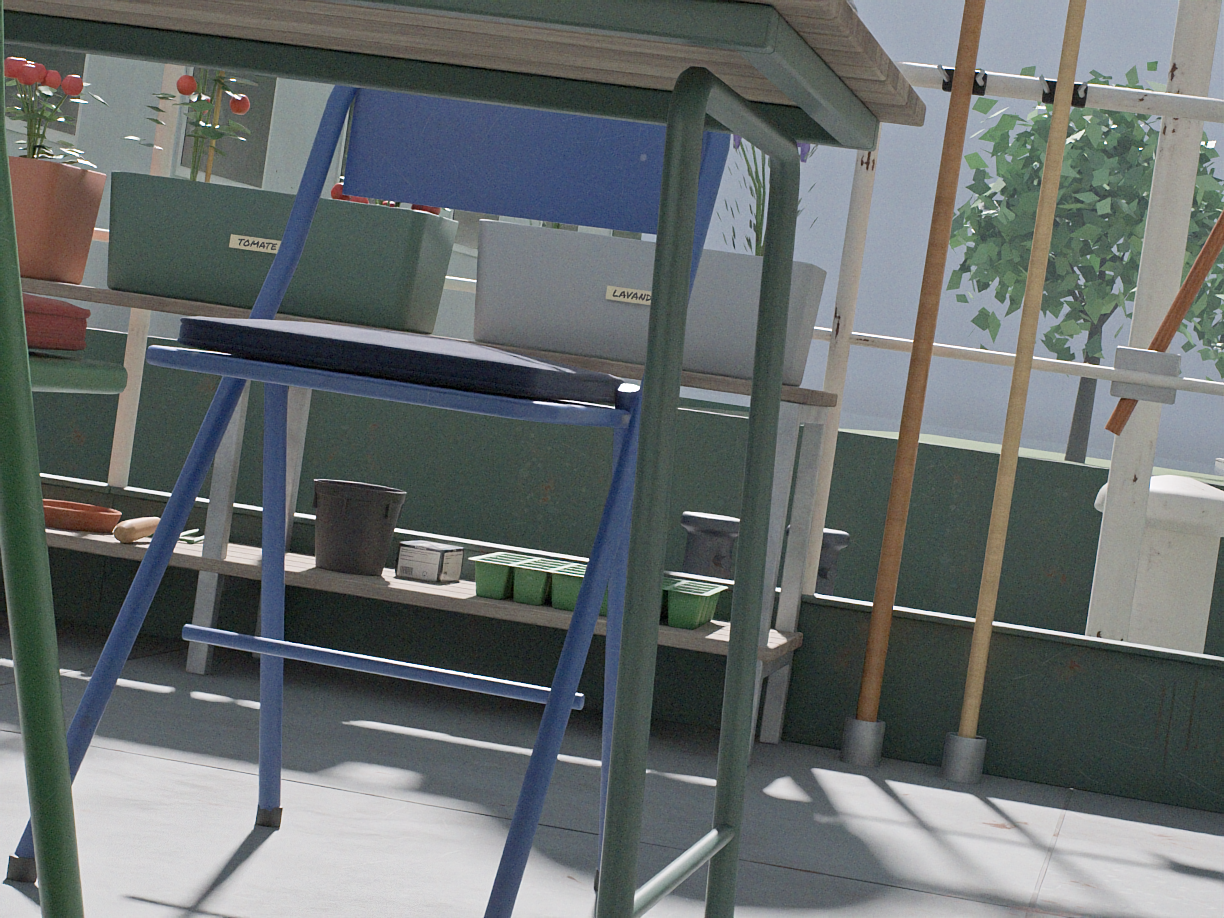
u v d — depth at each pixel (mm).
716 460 6725
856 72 1859
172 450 6130
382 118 2771
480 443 6535
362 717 3705
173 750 3206
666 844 3042
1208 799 3975
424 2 1626
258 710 3631
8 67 4054
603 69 2073
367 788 3132
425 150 2764
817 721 4083
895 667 4060
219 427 2599
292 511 4180
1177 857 3486
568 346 3867
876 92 1965
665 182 1664
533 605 3866
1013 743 4028
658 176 2695
